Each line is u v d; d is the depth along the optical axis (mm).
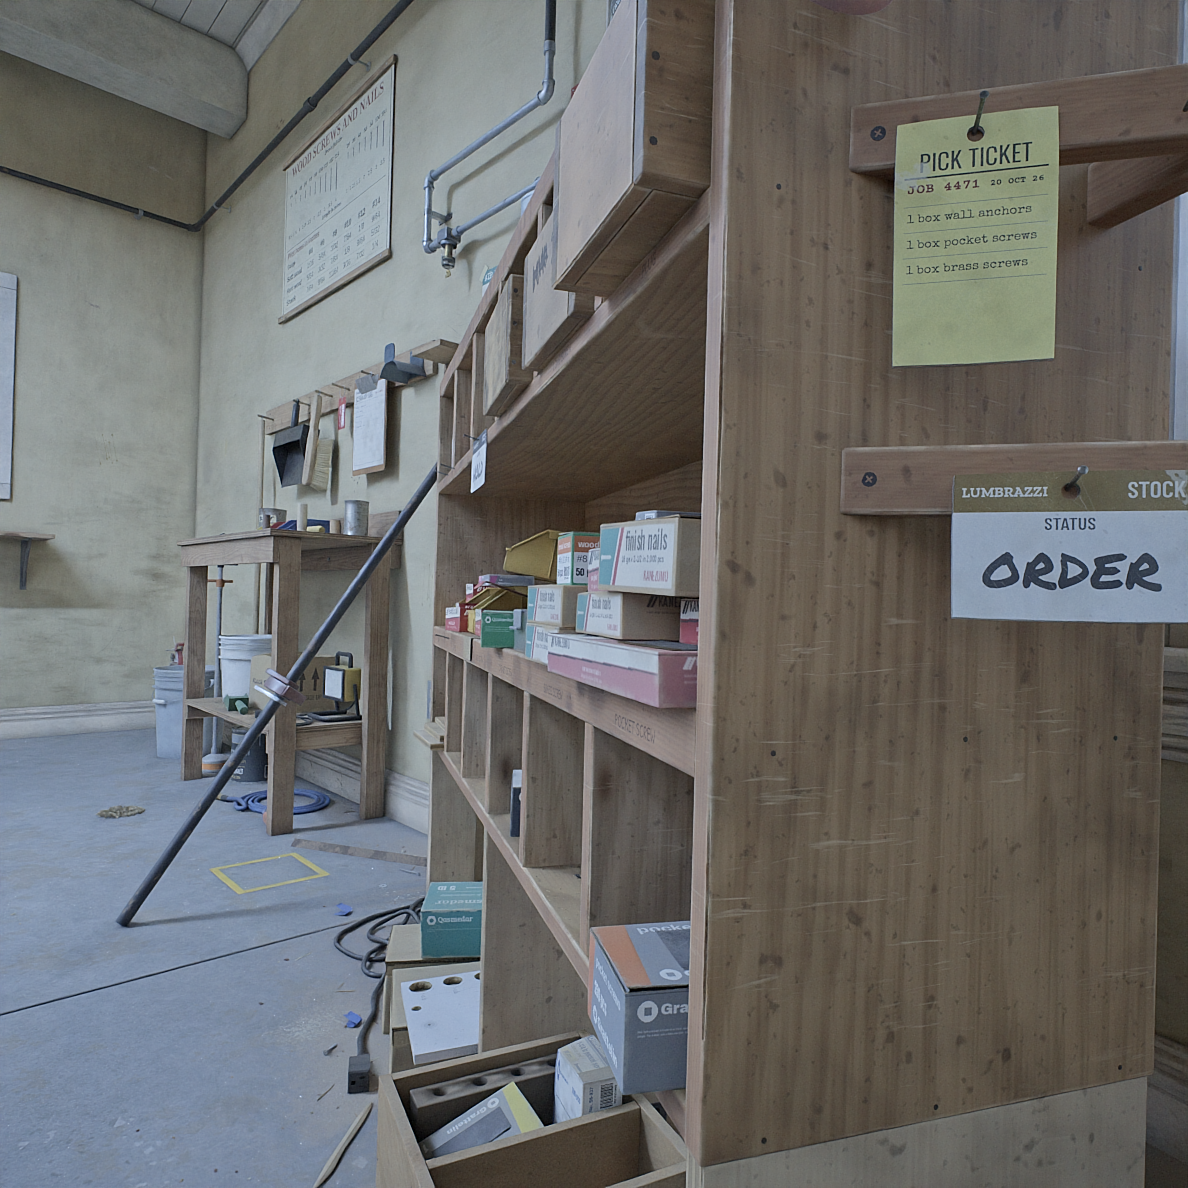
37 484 3715
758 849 405
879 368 426
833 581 418
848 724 421
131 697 3989
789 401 409
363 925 1688
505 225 2169
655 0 412
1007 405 452
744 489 402
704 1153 397
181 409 4122
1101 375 473
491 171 2225
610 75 459
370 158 2760
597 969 482
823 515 416
